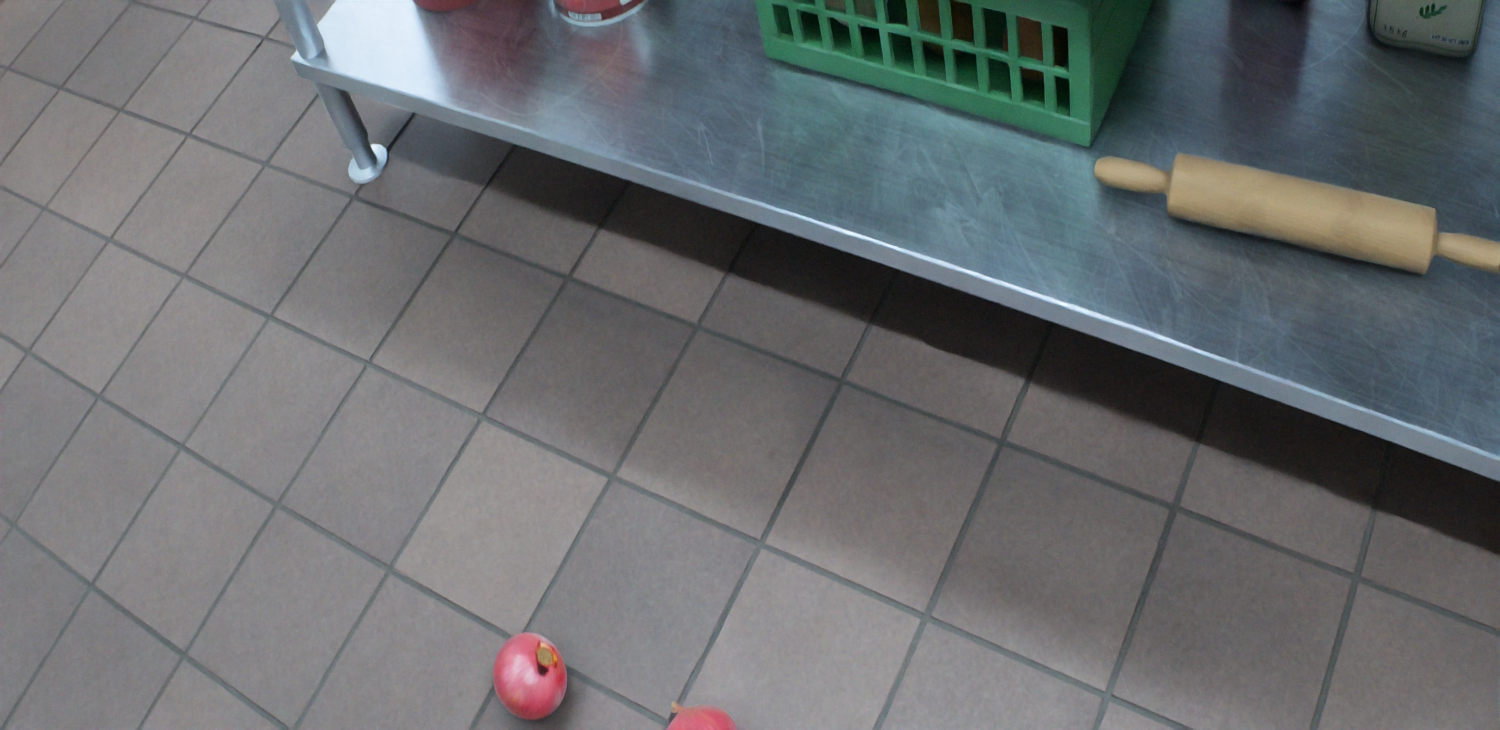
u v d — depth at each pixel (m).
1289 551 1.336
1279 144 1.349
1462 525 1.305
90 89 2.200
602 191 1.791
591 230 1.758
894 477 1.475
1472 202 1.264
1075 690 1.307
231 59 2.141
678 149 1.512
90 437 1.757
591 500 1.538
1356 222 1.219
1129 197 1.351
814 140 1.478
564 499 1.546
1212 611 1.319
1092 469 1.430
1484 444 1.128
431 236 1.815
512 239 1.779
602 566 1.489
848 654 1.377
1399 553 1.305
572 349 1.660
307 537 1.591
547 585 1.490
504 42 1.678
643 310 1.670
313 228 1.876
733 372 1.592
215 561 1.600
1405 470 1.351
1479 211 1.256
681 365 1.613
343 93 1.815
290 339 1.770
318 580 1.555
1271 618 1.301
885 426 1.512
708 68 1.573
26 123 2.197
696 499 1.511
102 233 1.981
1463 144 1.303
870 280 1.624
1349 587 1.299
